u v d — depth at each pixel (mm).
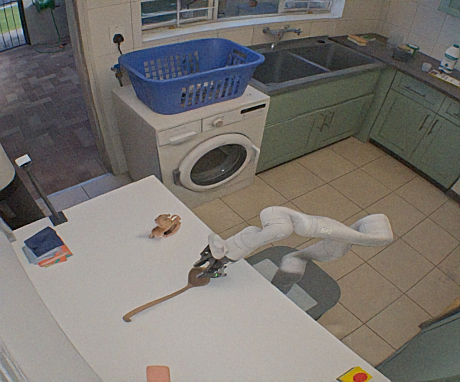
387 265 1969
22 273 1001
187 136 1619
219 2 3972
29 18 3928
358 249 2055
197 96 1669
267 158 2307
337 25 2396
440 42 2268
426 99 2135
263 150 2189
